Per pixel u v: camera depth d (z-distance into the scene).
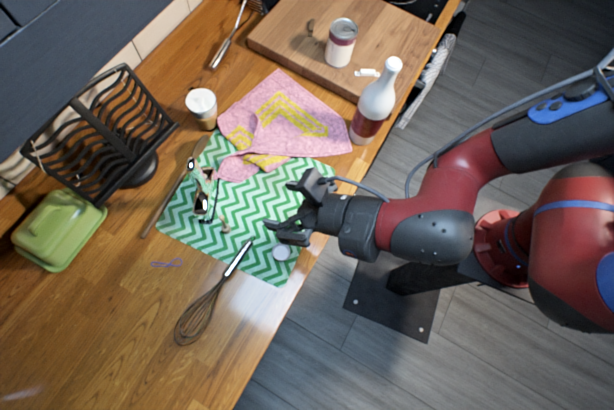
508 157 0.456
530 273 0.564
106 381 0.684
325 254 1.730
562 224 0.539
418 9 1.133
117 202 0.821
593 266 0.450
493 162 0.481
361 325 1.617
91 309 0.731
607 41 2.444
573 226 0.527
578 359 1.631
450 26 1.426
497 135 0.462
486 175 0.506
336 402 1.491
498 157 0.471
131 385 0.685
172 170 0.862
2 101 0.281
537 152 0.426
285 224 0.592
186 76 0.971
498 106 2.159
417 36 1.031
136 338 0.716
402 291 1.591
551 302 0.512
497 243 0.834
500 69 2.275
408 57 0.997
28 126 0.312
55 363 0.689
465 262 0.866
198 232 0.806
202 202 0.745
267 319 0.749
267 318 0.750
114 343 0.710
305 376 1.520
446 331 1.634
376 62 0.981
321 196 0.532
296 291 0.776
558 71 2.306
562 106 0.395
